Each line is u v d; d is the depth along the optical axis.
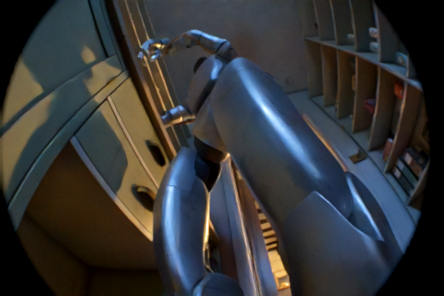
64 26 0.219
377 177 1.085
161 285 0.471
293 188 0.118
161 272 0.248
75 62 0.265
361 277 0.056
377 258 0.055
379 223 0.078
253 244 1.287
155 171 0.550
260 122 0.153
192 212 0.323
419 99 0.684
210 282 0.227
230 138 0.181
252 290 0.826
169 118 0.768
